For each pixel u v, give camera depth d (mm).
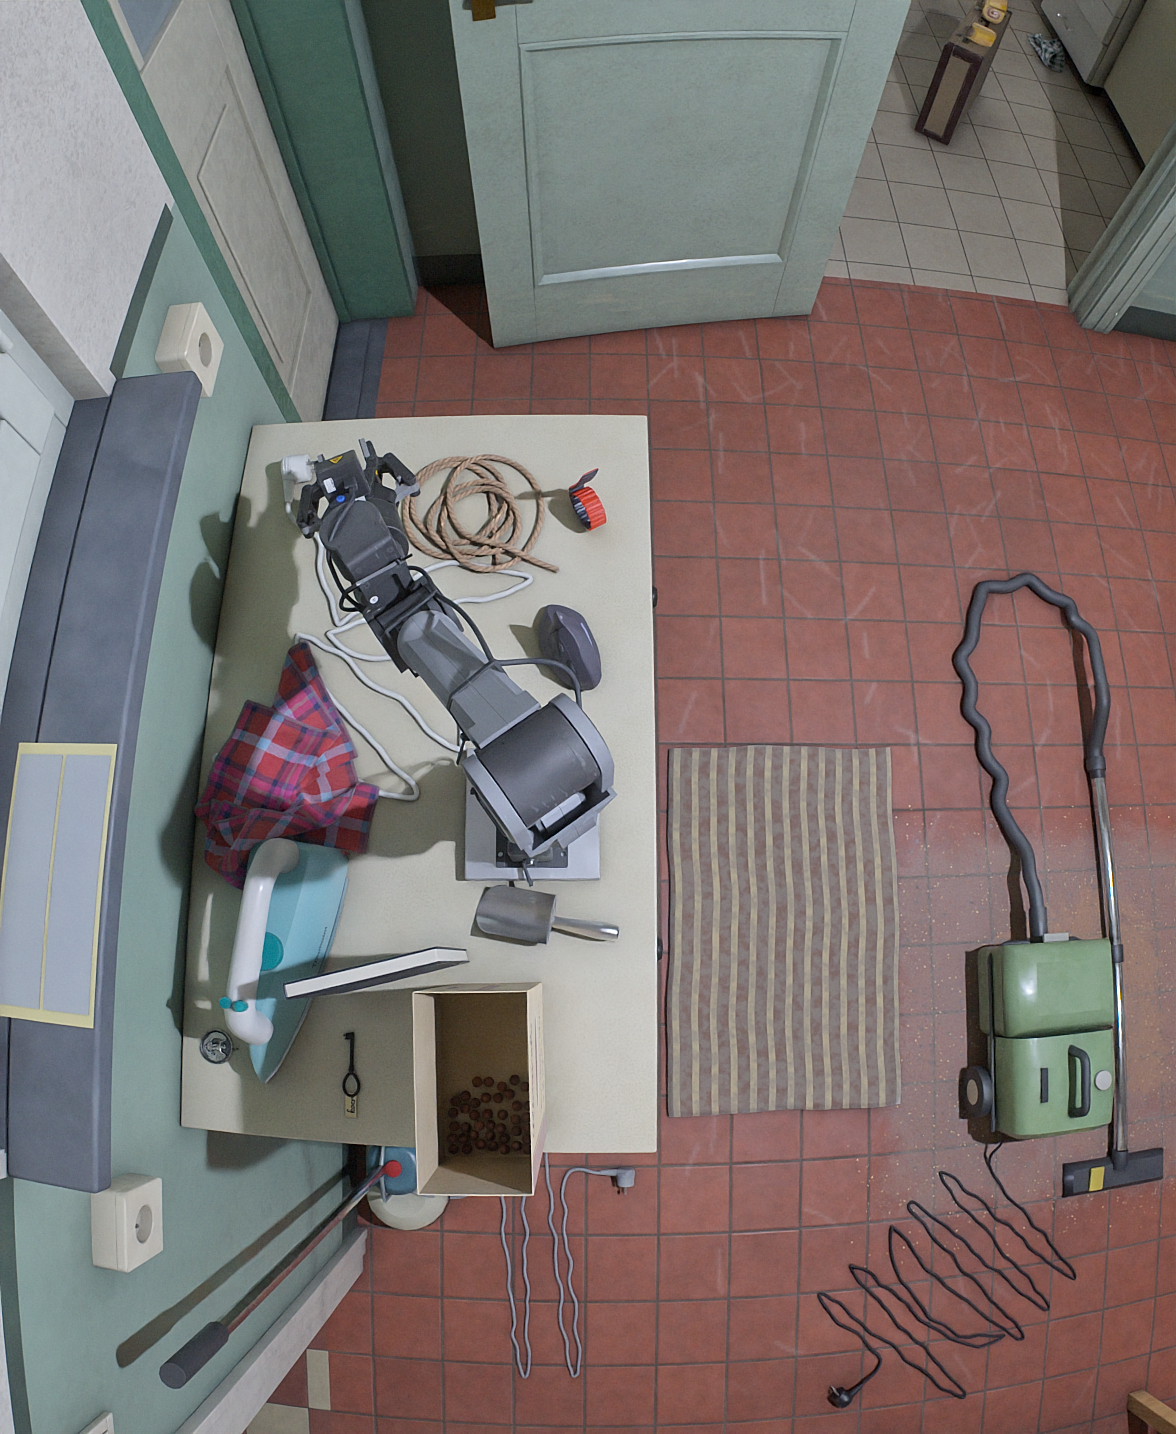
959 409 2139
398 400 2133
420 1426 1508
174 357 836
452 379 2150
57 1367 578
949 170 2403
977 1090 1624
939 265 2280
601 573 1069
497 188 1647
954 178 2393
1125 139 2507
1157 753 1893
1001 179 2402
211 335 894
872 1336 1559
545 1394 1533
